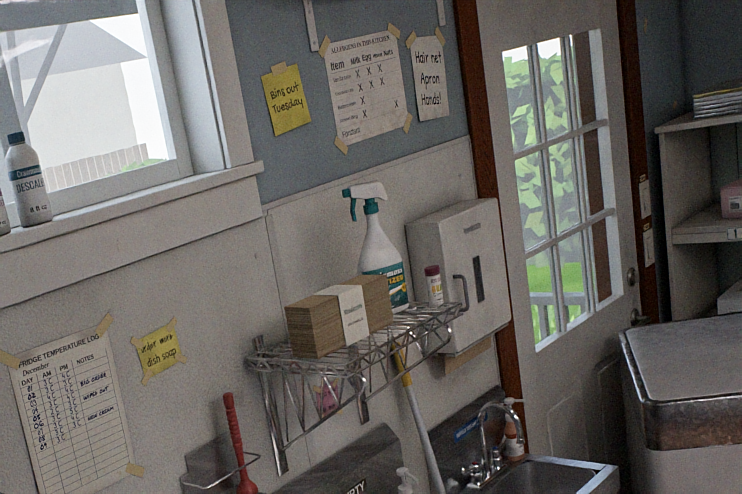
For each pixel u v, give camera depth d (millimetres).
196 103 1895
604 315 3083
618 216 3109
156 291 1792
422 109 2329
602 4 2946
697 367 2553
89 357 1693
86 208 1740
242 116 1898
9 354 1582
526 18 2647
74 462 1684
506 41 2583
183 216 1813
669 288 3418
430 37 2340
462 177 2468
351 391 2208
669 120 3332
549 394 2864
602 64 2981
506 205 2633
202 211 1845
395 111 2261
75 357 1672
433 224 2238
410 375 2363
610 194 3095
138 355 1771
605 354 3104
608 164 3068
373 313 1879
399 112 2272
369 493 2205
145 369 1783
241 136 1899
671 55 3311
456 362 2415
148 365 1787
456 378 2505
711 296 3470
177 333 1833
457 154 2446
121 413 1749
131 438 1772
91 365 1697
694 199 3309
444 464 2444
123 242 1719
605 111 3021
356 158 2175
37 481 1632
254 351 1970
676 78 3351
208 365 1894
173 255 1815
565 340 2912
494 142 2572
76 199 1774
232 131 1881
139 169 1870
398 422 2341
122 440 1754
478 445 2551
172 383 1832
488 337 2509
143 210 1746
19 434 1606
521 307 2721
